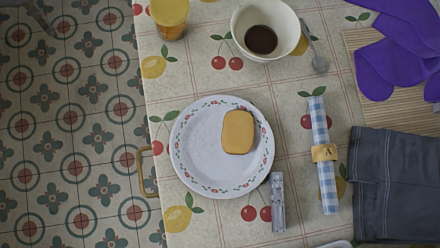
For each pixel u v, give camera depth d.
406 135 0.744
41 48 1.623
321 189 0.721
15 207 1.443
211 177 0.736
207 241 0.711
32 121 1.536
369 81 0.792
